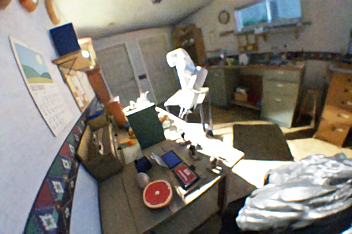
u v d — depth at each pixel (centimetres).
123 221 33.6
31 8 30.4
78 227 23.3
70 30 61.6
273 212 21.7
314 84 112.4
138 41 290.4
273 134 134.1
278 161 99.7
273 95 135.9
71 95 71.5
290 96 115.9
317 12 69.9
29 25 32.8
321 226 10.8
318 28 78.9
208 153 53.4
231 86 216.4
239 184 96.7
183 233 61.9
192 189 39.8
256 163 109.1
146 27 281.2
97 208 38.8
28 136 22.8
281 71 114.6
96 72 173.2
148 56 315.4
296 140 110.2
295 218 15.7
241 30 177.6
